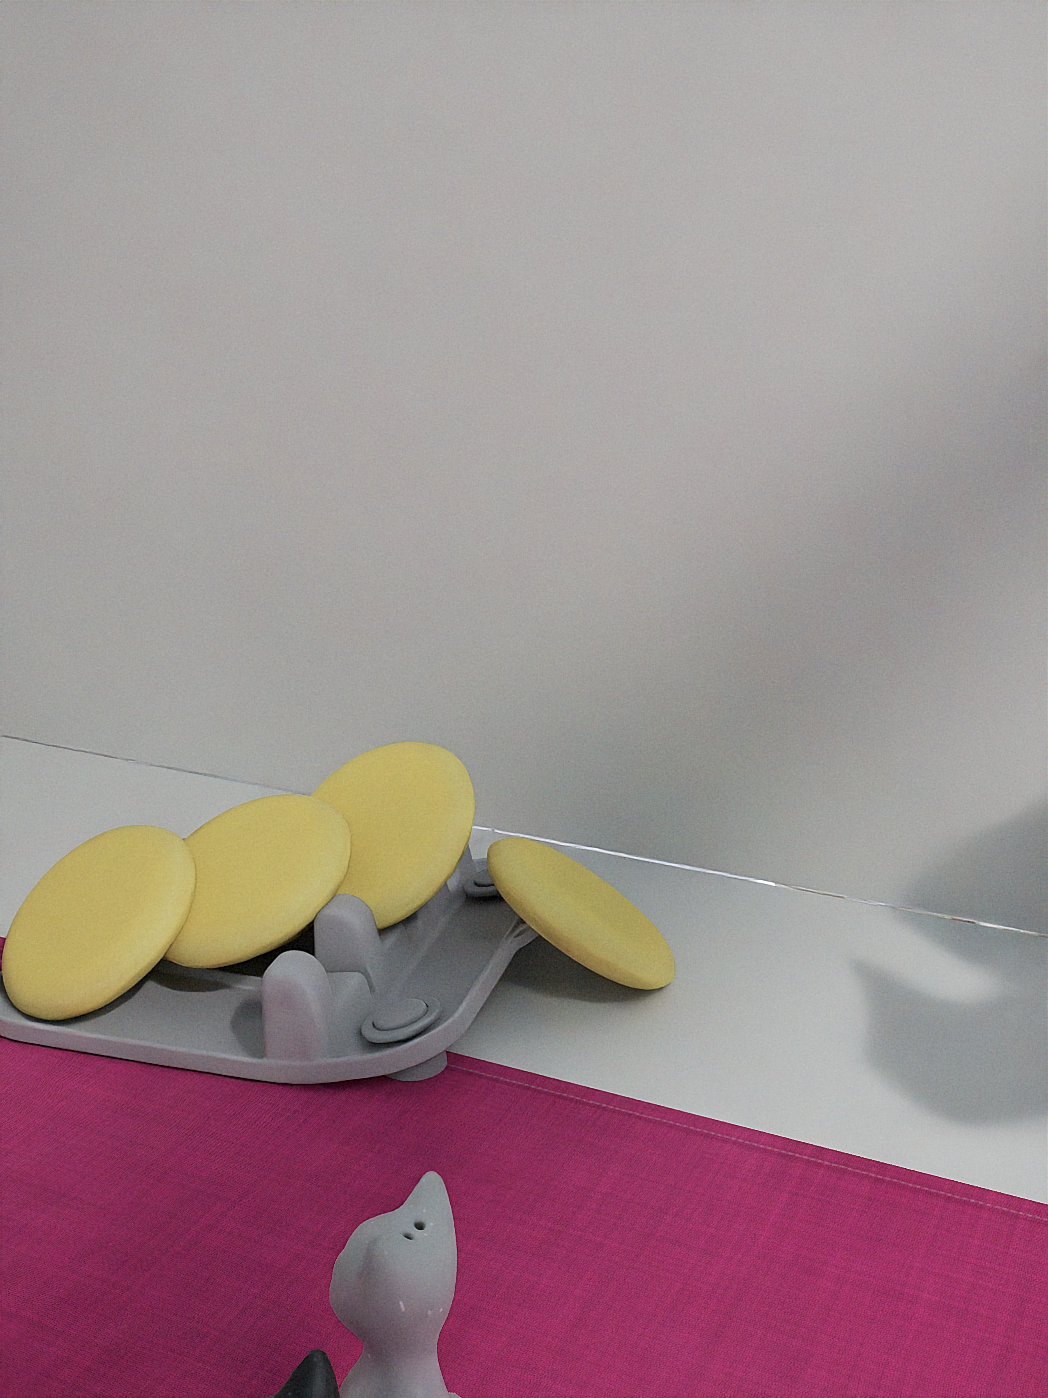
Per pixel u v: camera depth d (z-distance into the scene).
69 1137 0.635
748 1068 0.679
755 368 0.758
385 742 0.915
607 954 0.694
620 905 0.750
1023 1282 0.553
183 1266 0.564
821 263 0.730
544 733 0.868
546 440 0.815
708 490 0.786
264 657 0.933
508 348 0.808
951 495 0.737
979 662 0.756
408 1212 0.424
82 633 0.986
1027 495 0.723
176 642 0.957
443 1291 0.414
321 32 0.799
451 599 0.867
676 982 0.745
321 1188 0.604
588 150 0.760
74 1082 0.671
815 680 0.793
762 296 0.746
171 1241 0.577
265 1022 0.659
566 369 0.799
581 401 0.800
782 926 0.794
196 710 0.967
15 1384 0.513
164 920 0.697
